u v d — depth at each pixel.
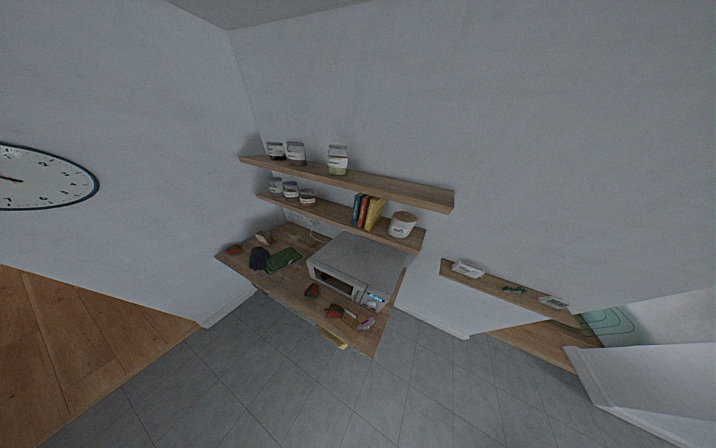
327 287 0.874
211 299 1.160
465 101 0.448
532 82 0.377
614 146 0.381
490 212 0.606
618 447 0.921
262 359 1.115
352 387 1.035
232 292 1.304
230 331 1.244
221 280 1.156
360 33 0.458
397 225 0.652
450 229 0.733
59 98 0.431
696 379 0.823
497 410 1.006
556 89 0.368
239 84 0.733
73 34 0.410
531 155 0.456
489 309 0.963
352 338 0.667
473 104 0.444
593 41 0.314
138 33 0.481
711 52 0.274
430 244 0.848
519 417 0.988
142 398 0.915
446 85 0.445
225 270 1.145
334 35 0.487
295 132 0.787
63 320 1.205
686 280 0.474
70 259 0.566
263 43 0.594
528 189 0.509
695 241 0.418
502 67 0.383
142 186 0.629
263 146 0.960
